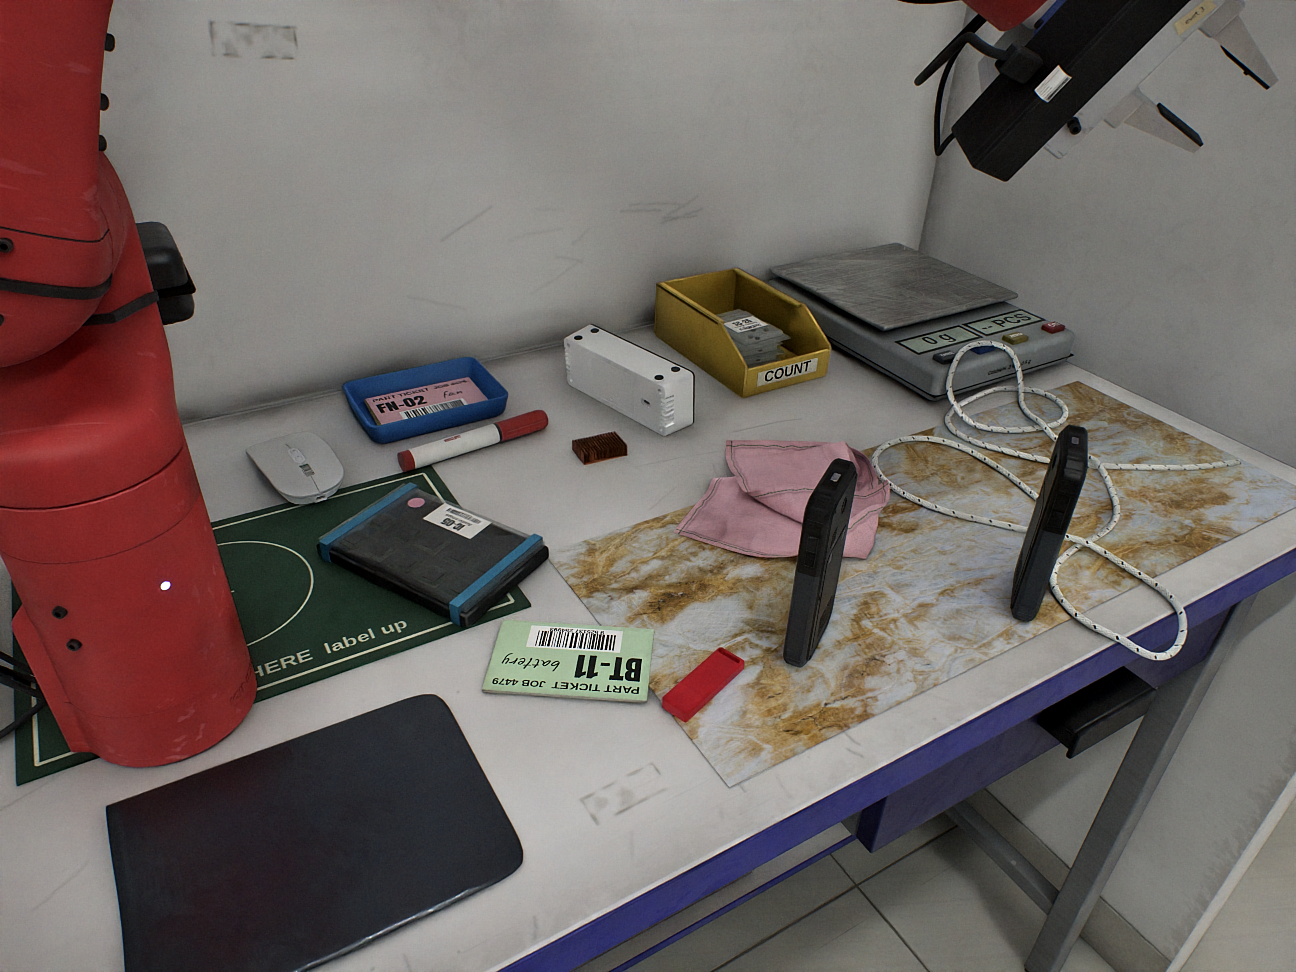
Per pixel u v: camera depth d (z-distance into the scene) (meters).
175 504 0.440
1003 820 1.321
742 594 0.630
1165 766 0.958
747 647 0.587
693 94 0.903
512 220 0.870
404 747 0.508
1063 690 0.591
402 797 0.481
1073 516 0.720
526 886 0.445
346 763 0.497
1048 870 1.269
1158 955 1.140
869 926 1.254
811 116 0.989
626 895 0.442
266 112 0.719
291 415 0.822
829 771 0.508
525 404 0.852
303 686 0.550
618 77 0.854
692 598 0.625
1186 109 0.850
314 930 0.417
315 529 0.677
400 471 0.750
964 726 0.538
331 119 0.745
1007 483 0.758
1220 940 1.251
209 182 0.722
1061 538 0.564
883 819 0.653
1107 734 0.709
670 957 1.210
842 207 1.077
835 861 1.337
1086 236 0.971
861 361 0.949
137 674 0.460
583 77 0.837
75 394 0.409
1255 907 1.293
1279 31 0.770
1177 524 0.715
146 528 0.428
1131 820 0.996
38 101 0.313
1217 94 0.824
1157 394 0.949
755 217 1.018
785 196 1.025
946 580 0.649
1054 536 0.564
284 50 0.704
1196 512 0.730
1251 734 0.959
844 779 0.503
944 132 1.095
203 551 0.468
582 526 0.694
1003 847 1.197
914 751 0.521
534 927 0.428
